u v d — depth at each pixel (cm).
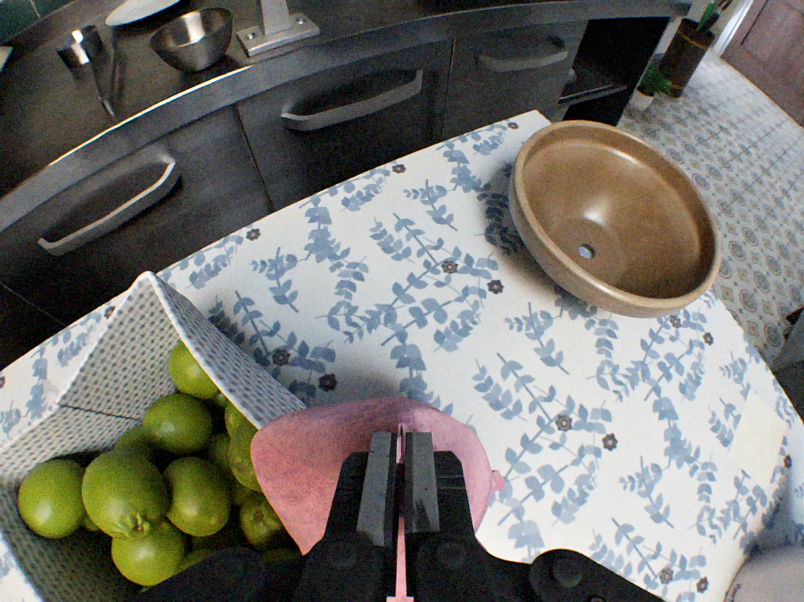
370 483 7.5
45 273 48.8
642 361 43.9
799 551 25.6
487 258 50.1
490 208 54.0
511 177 41.6
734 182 168.4
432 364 43.4
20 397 38.0
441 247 50.6
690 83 217.1
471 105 76.6
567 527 35.1
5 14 45.6
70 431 23.2
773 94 226.7
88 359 21.7
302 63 47.7
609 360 43.9
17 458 19.3
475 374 42.9
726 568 31.1
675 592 30.5
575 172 50.2
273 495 18.0
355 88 58.5
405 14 51.1
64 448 23.6
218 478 25.2
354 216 52.6
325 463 13.6
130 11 56.7
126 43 50.3
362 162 74.6
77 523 20.7
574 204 52.2
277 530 24.9
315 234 51.0
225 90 44.6
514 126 63.0
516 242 51.4
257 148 57.9
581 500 36.4
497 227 52.4
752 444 38.1
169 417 26.7
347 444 12.5
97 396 24.3
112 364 24.6
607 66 114.3
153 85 42.5
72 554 20.4
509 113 85.5
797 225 158.3
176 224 60.2
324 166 69.9
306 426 15.1
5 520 16.2
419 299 47.0
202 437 28.7
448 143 60.0
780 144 196.9
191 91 41.8
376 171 56.6
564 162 49.0
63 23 56.3
